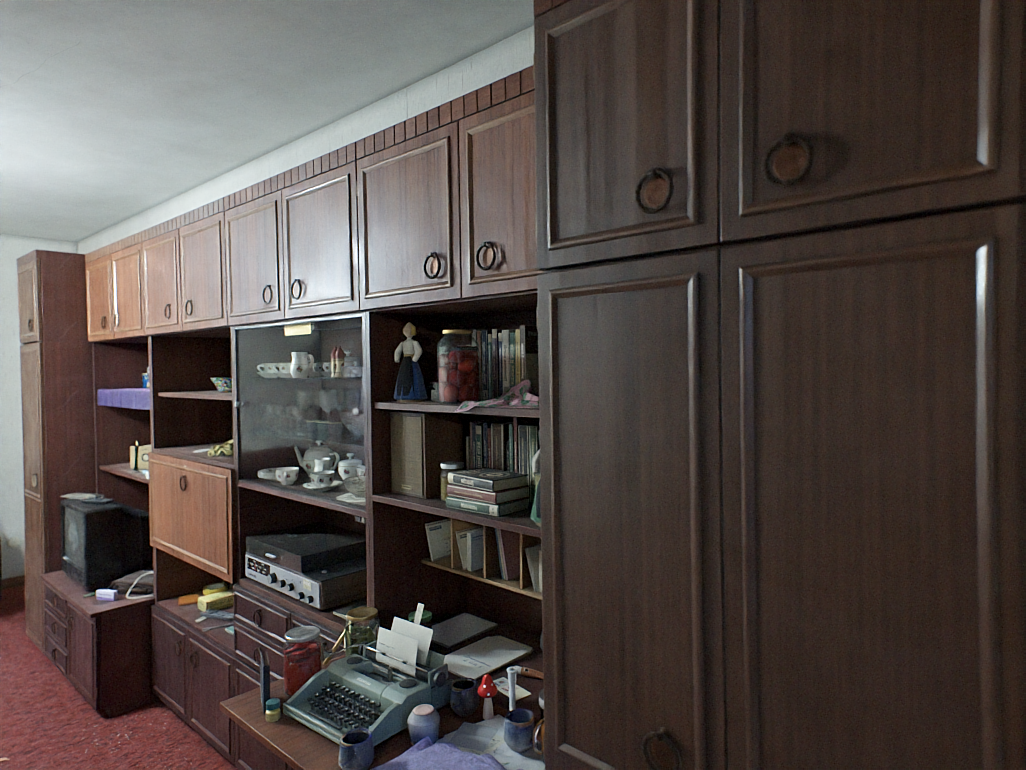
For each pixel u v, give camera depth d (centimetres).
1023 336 72.3
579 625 114.7
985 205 76.0
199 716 285.8
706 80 96.2
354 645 173.8
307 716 155.0
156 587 324.2
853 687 84.9
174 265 292.6
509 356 186.3
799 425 88.4
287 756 145.0
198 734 295.9
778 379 90.1
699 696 98.8
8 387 504.2
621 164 106.4
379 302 190.7
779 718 91.4
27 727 307.2
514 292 155.8
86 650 318.0
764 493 91.8
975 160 74.8
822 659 87.3
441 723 156.2
